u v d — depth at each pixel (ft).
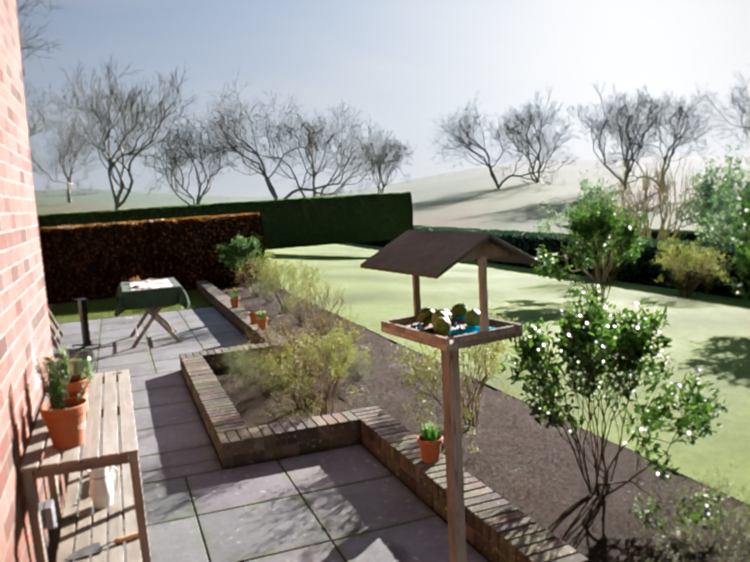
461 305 8.288
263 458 14.632
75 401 8.868
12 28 11.755
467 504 10.839
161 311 36.313
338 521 11.734
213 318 33.216
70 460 8.105
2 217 8.956
